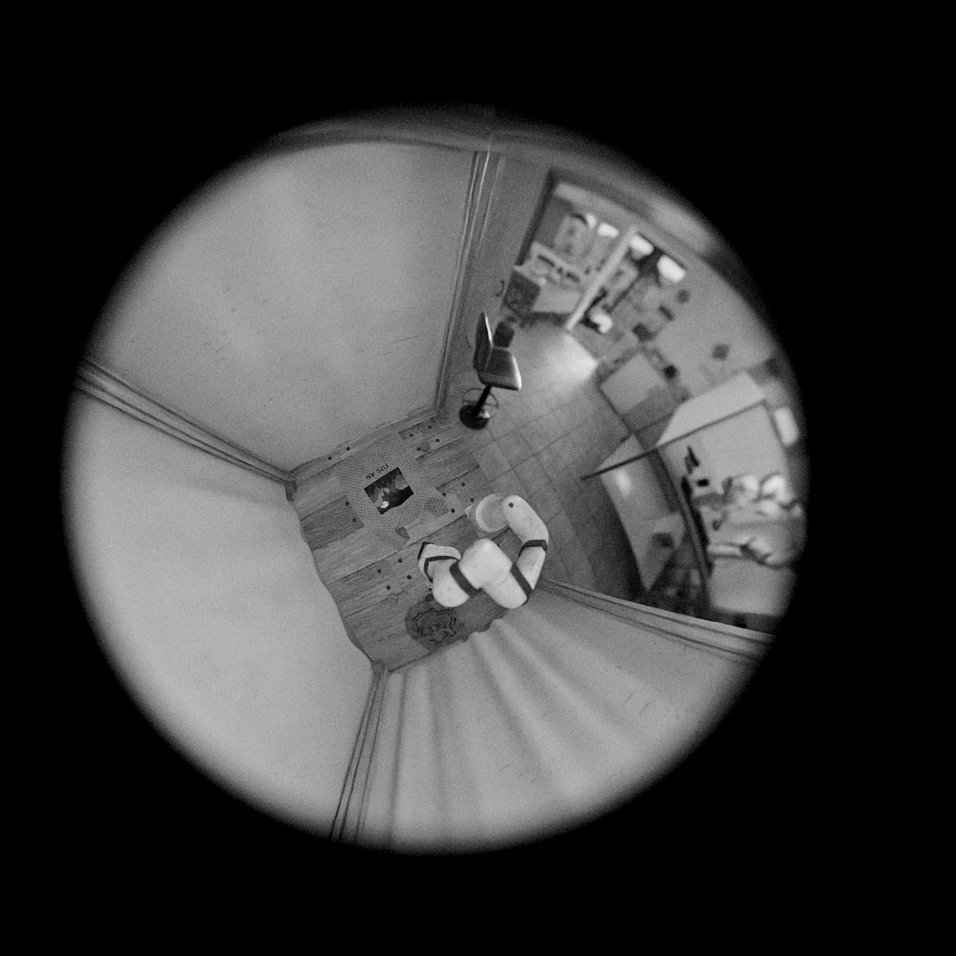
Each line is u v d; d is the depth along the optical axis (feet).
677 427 2.704
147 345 0.346
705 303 2.211
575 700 0.666
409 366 1.862
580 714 0.559
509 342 6.659
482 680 1.252
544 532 1.494
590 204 2.930
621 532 5.320
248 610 0.868
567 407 6.466
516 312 7.293
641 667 0.575
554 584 1.897
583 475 5.722
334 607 1.895
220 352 0.679
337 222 0.492
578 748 0.393
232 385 0.908
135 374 0.371
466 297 1.152
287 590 1.381
